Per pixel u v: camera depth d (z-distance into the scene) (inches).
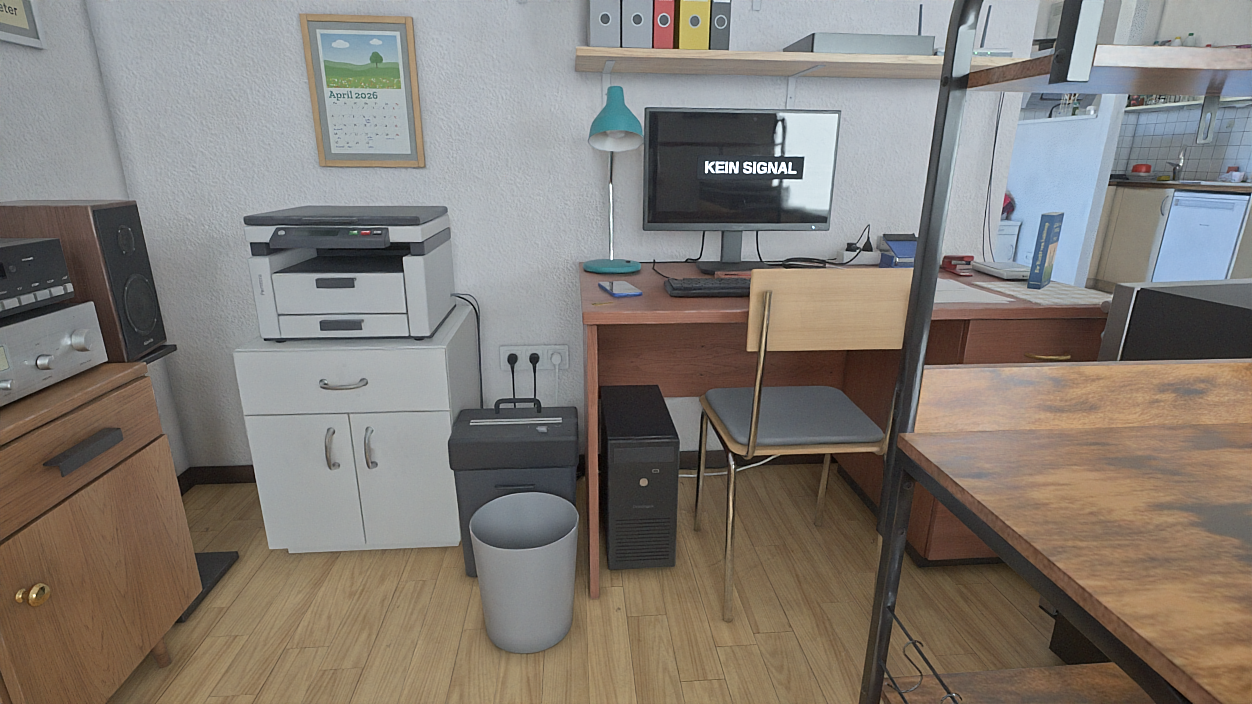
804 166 69.47
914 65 66.16
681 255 80.66
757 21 73.25
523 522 60.70
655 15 61.67
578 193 77.23
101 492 43.54
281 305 60.79
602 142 64.02
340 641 56.62
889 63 65.00
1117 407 29.04
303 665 53.92
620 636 57.54
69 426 40.90
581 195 77.33
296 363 60.67
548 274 79.87
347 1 68.96
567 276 80.16
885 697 31.61
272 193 74.11
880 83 76.54
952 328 59.60
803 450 56.00
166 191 73.03
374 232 58.99
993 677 32.69
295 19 69.03
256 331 78.73
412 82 71.34
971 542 64.46
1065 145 194.10
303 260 67.38
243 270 76.41
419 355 61.52
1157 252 195.59
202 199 73.63
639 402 71.51
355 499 65.47
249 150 72.52
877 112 77.53
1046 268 62.81
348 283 59.90
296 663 54.12
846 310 51.02
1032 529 21.00
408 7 69.66
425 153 74.30
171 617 50.75
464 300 79.90
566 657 55.05
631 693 51.39
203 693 51.00
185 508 77.82
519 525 60.67
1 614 35.83
